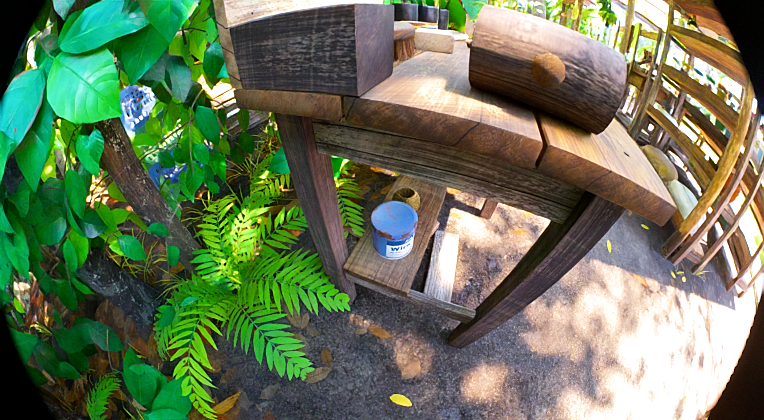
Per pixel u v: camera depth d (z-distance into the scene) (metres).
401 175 0.703
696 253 0.481
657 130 1.049
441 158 0.222
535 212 0.212
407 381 0.503
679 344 0.307
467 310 0.438
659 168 0.884
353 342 0.580
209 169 0.622
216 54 0.494
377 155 0.253
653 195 0.097
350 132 0.246
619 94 0.095
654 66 0.758
